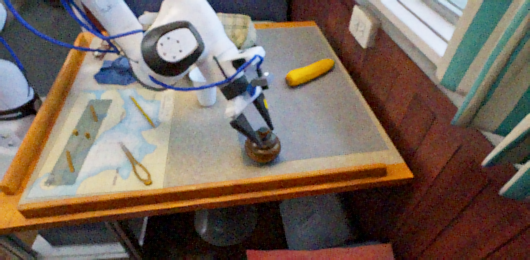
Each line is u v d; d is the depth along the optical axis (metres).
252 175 0.672
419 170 0.691
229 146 0.731
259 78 0.587
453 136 0.579
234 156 0.710
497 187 0.497
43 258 1.142
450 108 0.571
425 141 0.660
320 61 0.928
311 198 1.242
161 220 1.418
